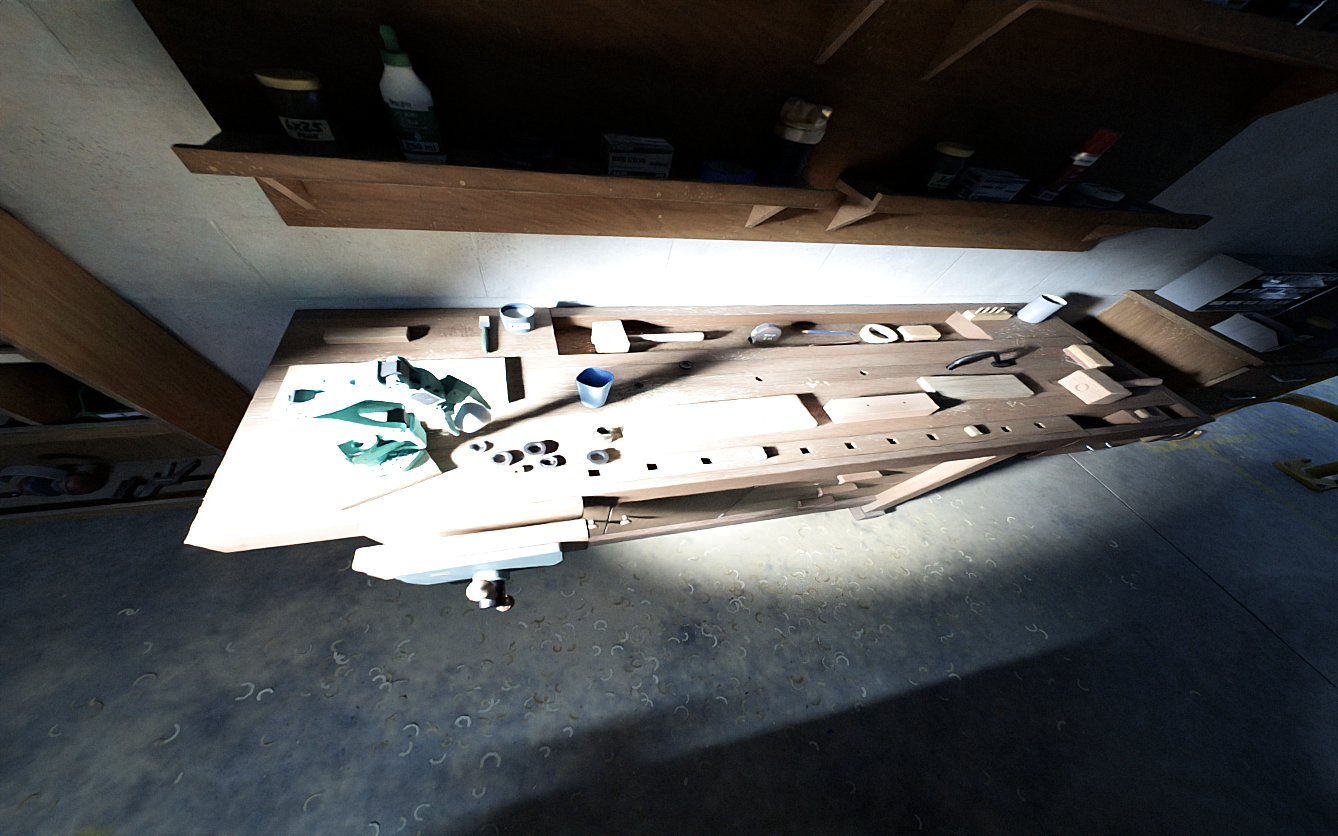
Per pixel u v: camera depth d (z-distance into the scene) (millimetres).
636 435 804
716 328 1214
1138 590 1675
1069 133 905
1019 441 972
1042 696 1353
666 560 1500
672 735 1155
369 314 976
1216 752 1308
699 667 1280
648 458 795
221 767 999
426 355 907
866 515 1671
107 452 1309
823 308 1277
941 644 1425
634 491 755
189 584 1251
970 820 1116
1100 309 1677
